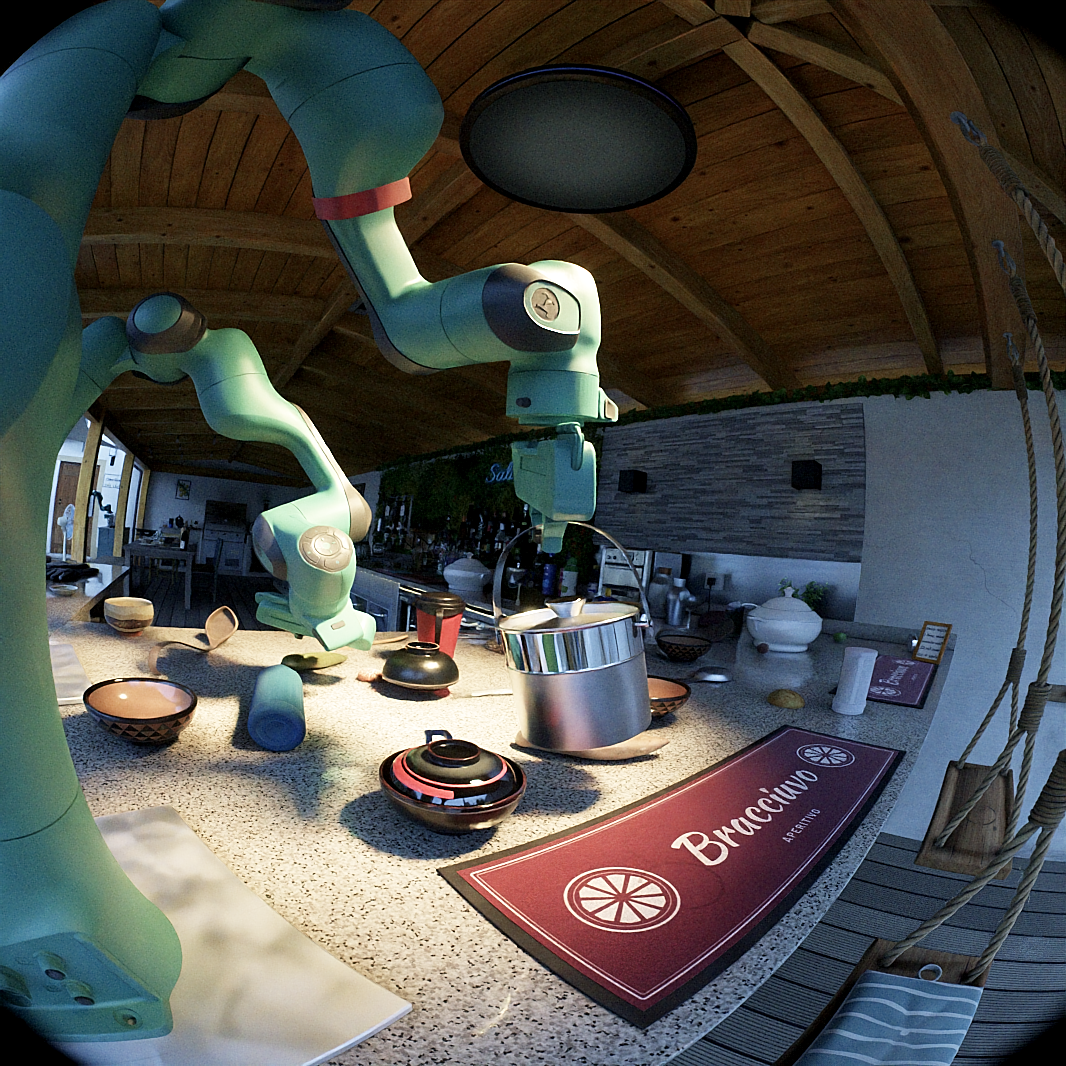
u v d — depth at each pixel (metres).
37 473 0.089
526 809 0.415
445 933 0.215
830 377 2.103
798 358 2.029
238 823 0.293
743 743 0.610
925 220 0.874
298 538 0.543
